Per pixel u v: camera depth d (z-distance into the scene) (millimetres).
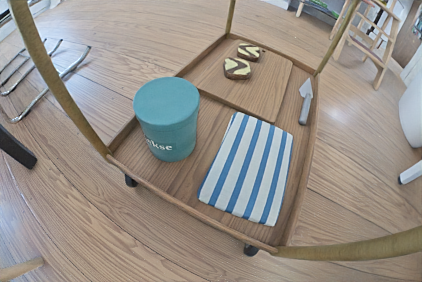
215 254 362
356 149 549
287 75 525
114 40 795
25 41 94
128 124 369
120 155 359
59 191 391
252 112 424
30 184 381
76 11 1229
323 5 1148
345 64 934
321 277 323
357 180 480
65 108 194
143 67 668
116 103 561
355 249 106
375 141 587
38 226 325
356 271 315
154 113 254
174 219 397
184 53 734
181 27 886
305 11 1582
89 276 293
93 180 423
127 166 348
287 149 388
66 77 631
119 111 545
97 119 523
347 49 1142
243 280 330
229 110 444
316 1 1153
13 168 392
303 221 409
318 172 487
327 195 449
